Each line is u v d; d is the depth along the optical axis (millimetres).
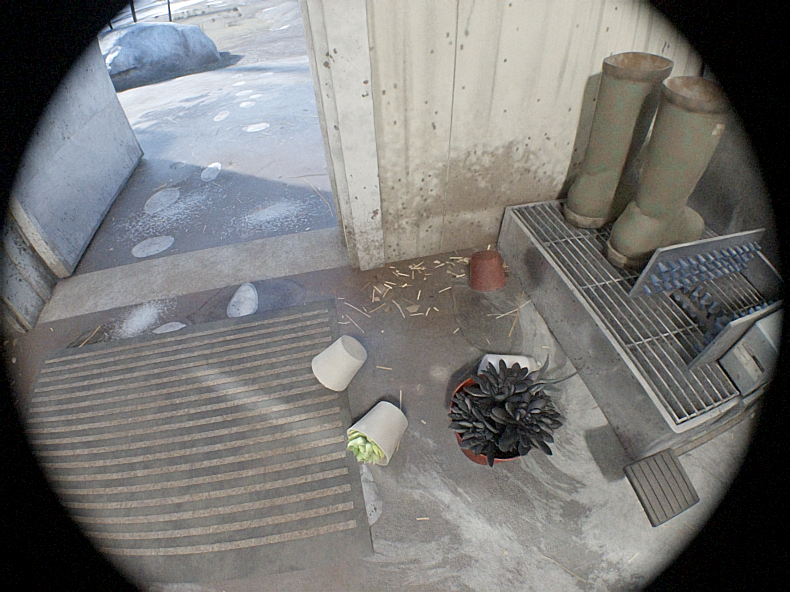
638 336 590
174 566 480
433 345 775
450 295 879
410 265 966
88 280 985
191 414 674
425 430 643
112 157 1336
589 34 625
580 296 666
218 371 743
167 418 668
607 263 725
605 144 663
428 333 799
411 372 730
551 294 755
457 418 532
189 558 491
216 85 2600
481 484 570
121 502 546
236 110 2052
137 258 1052
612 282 689
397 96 658
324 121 763
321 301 882
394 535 522
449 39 597
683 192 562
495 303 854
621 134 634
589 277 701
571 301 687
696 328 590
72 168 1057
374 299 880
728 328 445
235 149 1605
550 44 632
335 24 532
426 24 572
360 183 763
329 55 568
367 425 572
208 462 604
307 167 1417
